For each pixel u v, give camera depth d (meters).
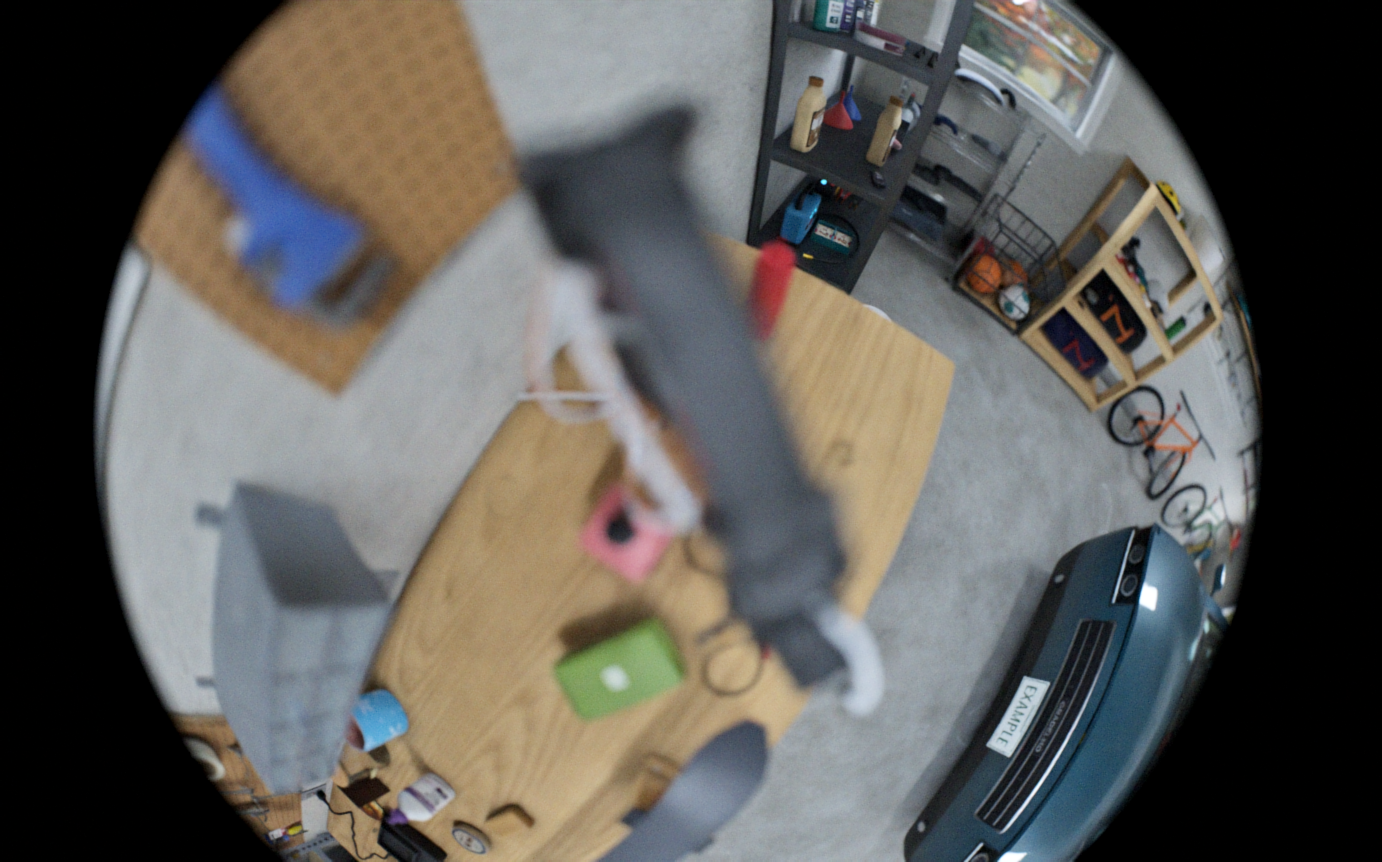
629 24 0.254
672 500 0.213
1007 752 0.525
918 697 1.067
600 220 0.120
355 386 0.278
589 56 0.262
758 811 0.943
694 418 0.144
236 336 0.125
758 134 0.739
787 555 0.162
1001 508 1.297
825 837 0.839
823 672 0.191
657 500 0.509
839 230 1.128
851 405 0.541
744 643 0.414
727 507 0.156
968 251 1.445
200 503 0.109
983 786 0.496
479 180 0.265
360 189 0.165
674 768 0.369
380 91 0.117
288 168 0.094
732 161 0.724
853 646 0.181
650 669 0.362
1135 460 1.250
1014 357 1.546
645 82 0.358
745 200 0.937
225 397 0.129
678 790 0.276
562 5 0.177
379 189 0.181
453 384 0.419
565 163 0.113
